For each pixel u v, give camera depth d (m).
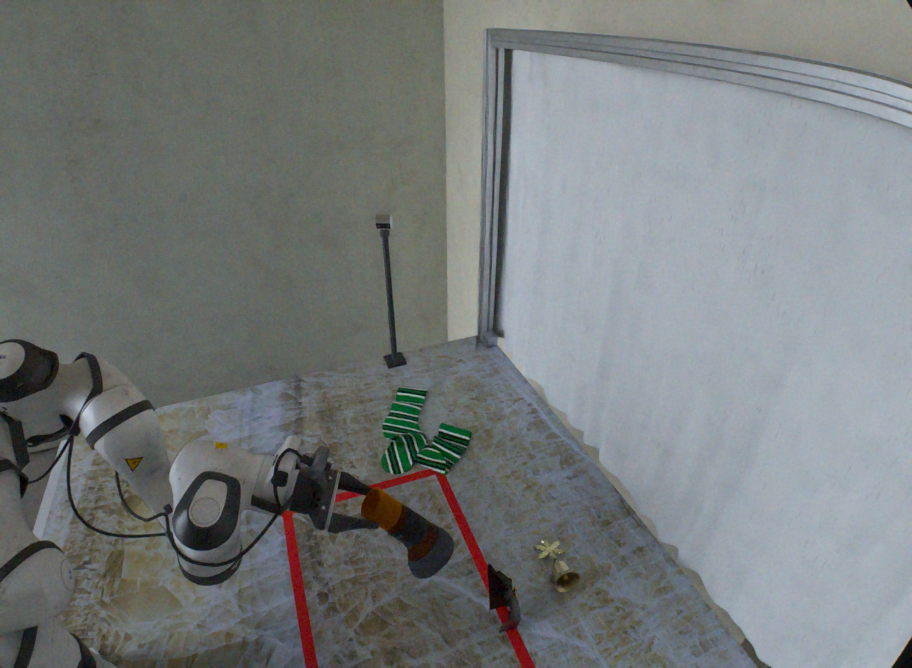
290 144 2.064
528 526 1.061
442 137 2.242
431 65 2.072
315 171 2.150
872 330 0.543
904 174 0.467
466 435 1.266
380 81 2.045
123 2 1.633
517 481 1.164
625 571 0.956
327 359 2.651
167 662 0.842
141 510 1.135
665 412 0.938
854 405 0.583
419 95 2.120
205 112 1.905
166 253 2.128
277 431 1.343
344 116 2.072
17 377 0.704
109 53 1.699
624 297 1.011
